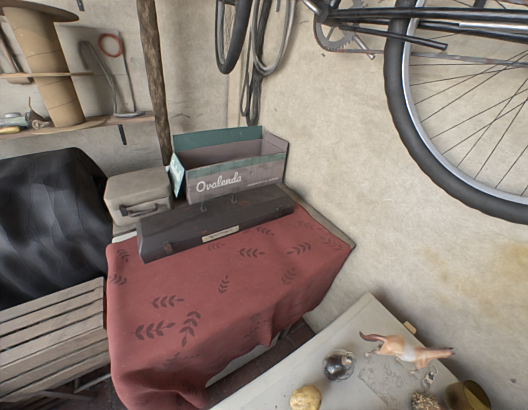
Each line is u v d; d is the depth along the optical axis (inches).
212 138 37.17
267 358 45.13
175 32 38.00
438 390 15.83
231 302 20.74
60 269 24.62
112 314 16.73
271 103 40.64
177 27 37.57
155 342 15.85
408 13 10.79
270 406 14.42
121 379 13.25
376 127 23.43
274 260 26.83
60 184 23.37
